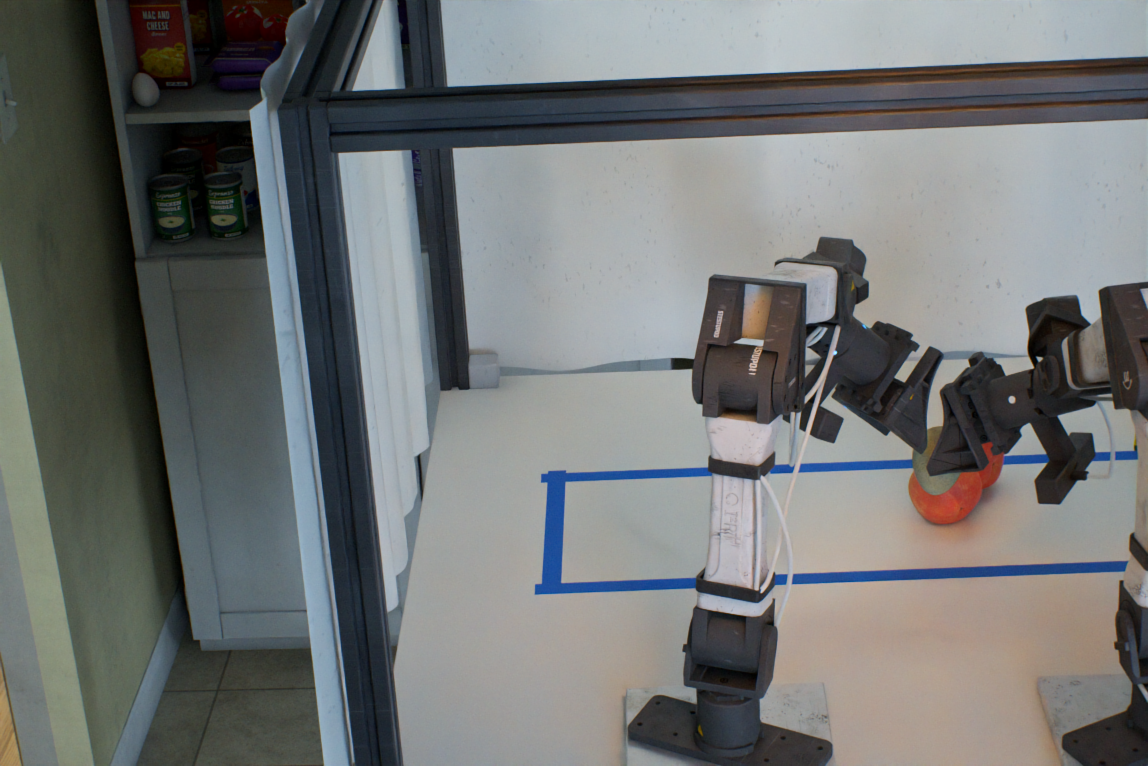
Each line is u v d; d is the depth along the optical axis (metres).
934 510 2.466
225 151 3.714
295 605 3.850
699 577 2.054
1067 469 2.296
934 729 2.146
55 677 3.356
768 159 2.773
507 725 2.190
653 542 2.501
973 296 2.875
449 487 2.645
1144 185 2.785
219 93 3.528
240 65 3.500
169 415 3.677
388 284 2.463
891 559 2.439
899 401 2.288
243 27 3.678
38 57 3.245
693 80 1.716
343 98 1.727
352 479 1.856
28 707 3.384
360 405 1.837
